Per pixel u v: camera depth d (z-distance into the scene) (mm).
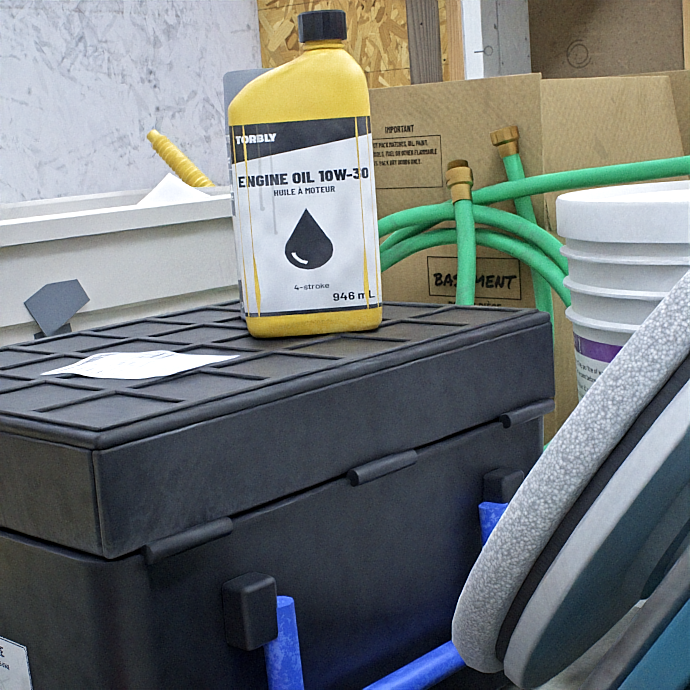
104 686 711
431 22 3175
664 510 698
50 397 782
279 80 903
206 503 728
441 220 1560
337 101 904
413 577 879
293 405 776
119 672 705
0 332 1345
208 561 733
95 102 3058
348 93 905
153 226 1453
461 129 1603
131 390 773
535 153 1532
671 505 701
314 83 903
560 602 659
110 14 3082
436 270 1671
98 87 3063
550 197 1548
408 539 871
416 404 865
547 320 980
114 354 911
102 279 1419
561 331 1577
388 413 844
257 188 912
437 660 865
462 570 922
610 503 626
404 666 854
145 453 692
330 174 911
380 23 3288
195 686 734
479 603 687
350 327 934
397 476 855
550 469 630
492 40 4576
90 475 678
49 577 725
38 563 731
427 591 893
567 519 645
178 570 716
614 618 880
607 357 1114
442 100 1617
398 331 937
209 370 823
